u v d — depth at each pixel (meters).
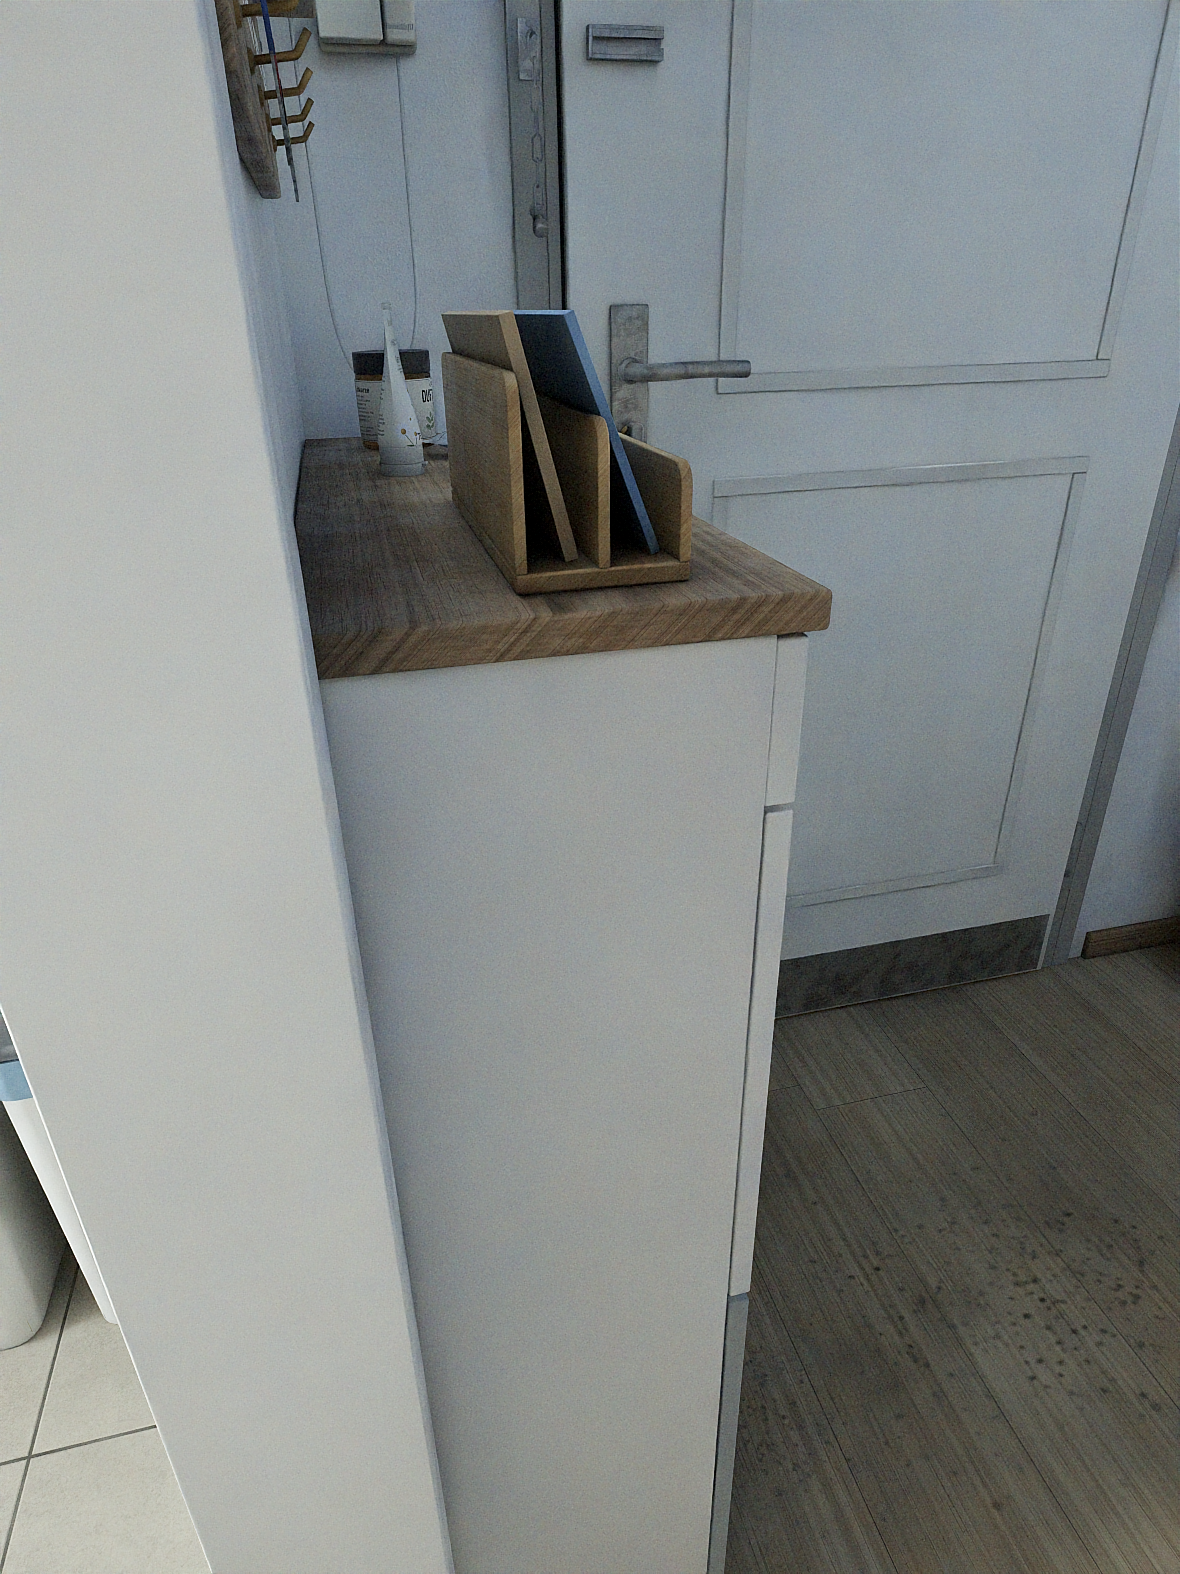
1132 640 1.498
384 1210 0.453
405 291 1.062
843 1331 1.159
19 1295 1.137
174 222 0.268
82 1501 1.010
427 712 0.426
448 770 0.440
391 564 0.501
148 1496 1.013
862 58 1.045
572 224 1.049
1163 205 1.195
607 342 1.110
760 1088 0.586
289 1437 0.509
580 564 0.452
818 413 1.206
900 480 1.268
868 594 1.335
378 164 1.005
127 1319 0.445
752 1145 0.607
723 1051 0.562
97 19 0.246
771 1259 1.249
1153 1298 1.189
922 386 1.223
